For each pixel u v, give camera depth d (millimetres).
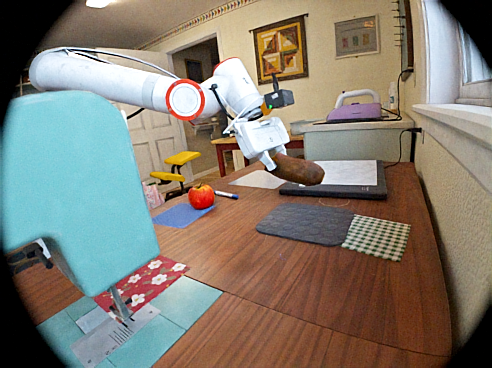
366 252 344
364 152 1041
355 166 757
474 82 416
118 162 195
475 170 213
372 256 333
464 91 490
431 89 579
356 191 541
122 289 316
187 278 333
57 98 148
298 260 347
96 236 182
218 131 4515
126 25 2652
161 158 3364
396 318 225
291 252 369
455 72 532
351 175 666
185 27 2905
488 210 196
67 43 2667
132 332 243
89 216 176
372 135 1000
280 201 584
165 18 2689
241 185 757
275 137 573
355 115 1082
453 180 338
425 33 543
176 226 508
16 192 130
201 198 562
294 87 2457
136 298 297
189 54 3716
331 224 434
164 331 244
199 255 389
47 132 145
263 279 315
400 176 668
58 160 154
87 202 174
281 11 2247
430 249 326
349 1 1909
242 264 353
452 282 284
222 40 2701
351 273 305
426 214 429
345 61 2117
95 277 181
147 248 226
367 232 398
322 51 2191
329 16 2043
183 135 3687
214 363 204
